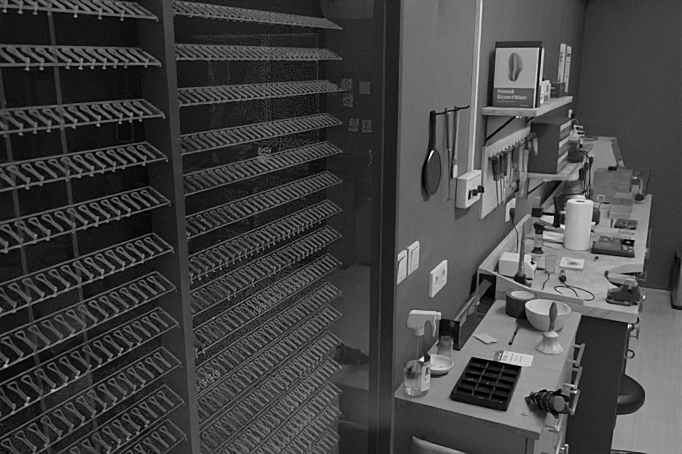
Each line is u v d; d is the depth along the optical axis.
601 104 4.894
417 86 1.716
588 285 2.535
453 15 1.926
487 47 2.327
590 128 4.969
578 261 2.794
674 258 4.908
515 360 1.943
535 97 2.344
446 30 1.882
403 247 1.762
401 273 1.741
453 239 2.211
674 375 3.720
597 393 2.395
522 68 2.315
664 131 4.742
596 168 4.491
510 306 2.272
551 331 1.998
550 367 1.902
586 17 4.805
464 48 2.068
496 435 1.628
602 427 2.416
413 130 1.727
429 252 1.980
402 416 1.744
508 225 3.058
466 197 2.158
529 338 2.100
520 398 1.728
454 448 1.692
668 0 4.543
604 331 2.332
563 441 2.392
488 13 2.286
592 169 4.504
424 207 1.886
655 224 4.914
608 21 4.744
